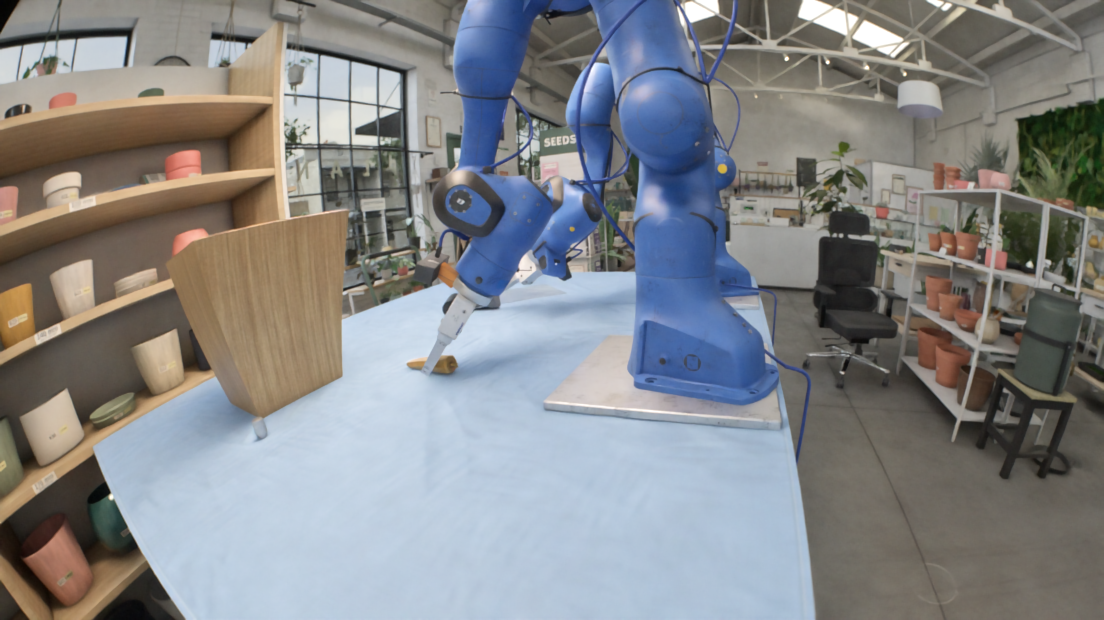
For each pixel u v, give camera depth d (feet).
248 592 0.728
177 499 1.002
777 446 1.410
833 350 10.565
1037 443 5.525
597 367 2.053
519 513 1.134
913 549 4.006
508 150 20.552
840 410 7.385
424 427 1.611
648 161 1.441
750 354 1.676
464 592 0.858
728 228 33.087
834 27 20.053
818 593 3.702
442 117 14.773
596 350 2.292
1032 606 2.737
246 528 0.949
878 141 28.225
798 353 10.382
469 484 1.258
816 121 29.084
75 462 1.140
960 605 3.111
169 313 2.595
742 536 1.020
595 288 4.286
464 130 1.871
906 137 27.253
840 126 28.674
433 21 12.280
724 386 1.699
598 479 1.283
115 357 1.971
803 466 5.832
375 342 2.871
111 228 1.695
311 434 1.545
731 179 3.042
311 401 1.880
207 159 2.635
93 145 1.114
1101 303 5.847
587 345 2.518
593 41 22.339
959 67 15.847
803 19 20.860
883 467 5.595
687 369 1.753
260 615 0.675
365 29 9.281
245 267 1.399
